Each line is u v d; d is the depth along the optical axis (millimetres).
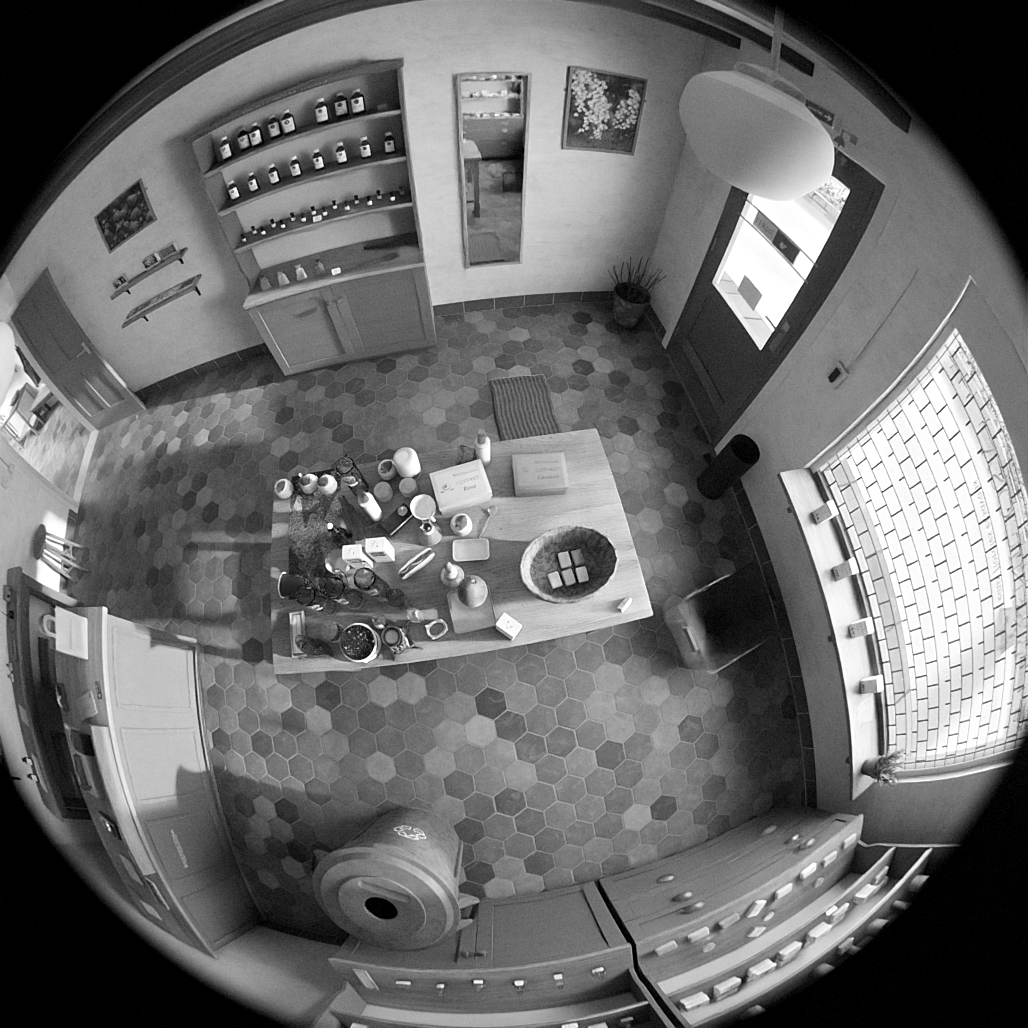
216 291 2180
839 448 1502
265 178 1559
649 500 2392
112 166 686
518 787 1727
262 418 2613
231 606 2054
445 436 2550
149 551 2162
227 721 1765
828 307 1296
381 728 1834
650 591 2161
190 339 2454
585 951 794
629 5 576
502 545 1446
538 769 1769
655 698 1917
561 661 2005
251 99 979
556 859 1547
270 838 1481
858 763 1100
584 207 2284
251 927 909
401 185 1917
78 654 942
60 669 936
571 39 1050
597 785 1728
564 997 598
